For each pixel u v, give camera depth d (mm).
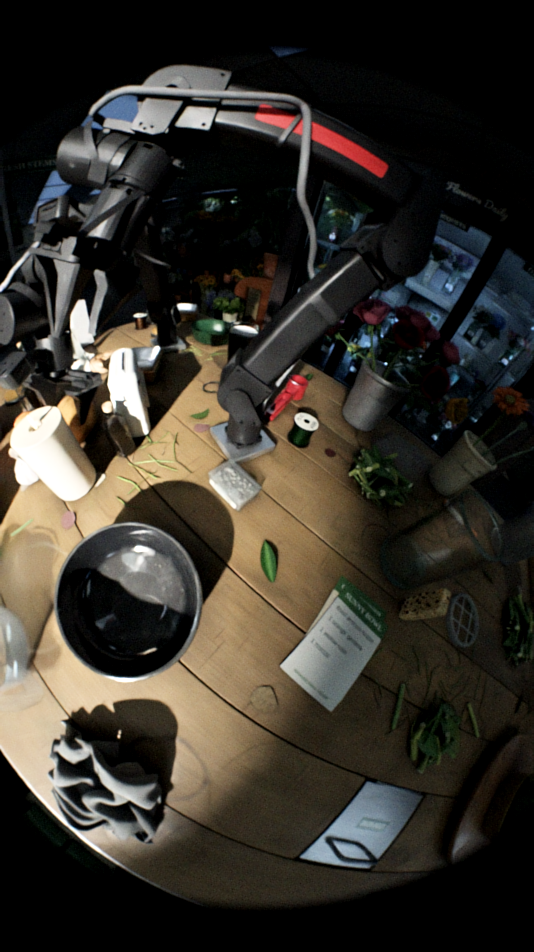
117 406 287
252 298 2059
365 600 277
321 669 214
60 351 206
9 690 94
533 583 341
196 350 588
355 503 378
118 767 81
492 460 356
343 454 447
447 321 1075
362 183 80
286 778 123
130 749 114
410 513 394
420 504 414
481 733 133
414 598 265
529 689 165
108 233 93
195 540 283
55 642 160
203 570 263
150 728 138
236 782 114
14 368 147
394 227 102
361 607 269
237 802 95
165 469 335
